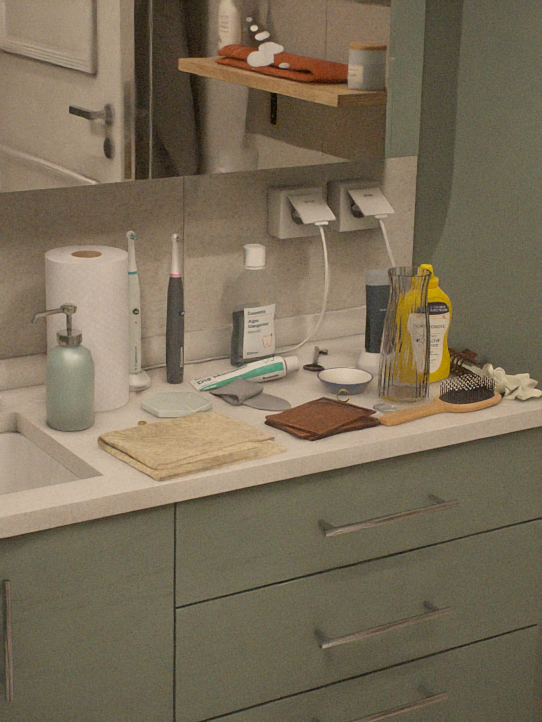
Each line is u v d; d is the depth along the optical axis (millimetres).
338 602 2357
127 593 2150
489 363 2503
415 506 2388
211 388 2503
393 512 2367
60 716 2145
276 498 2243
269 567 2269
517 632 2580
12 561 2041
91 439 2279
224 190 2615
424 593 2446
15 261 2449
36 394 2467
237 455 2211
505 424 2425
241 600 2258
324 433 2296
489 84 2613
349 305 2816
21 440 2372
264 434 2296
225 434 2273
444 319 2547
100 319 2353
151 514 2137
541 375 2603
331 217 2621
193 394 2447
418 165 2808
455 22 2665
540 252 2563
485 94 2625
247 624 2275
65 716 2149
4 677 2036
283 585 2292
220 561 2219
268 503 2238
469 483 2435
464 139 2688
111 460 2200
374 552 2368
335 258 2772
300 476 2255
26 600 2068
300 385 2539
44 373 2511
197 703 2265
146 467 2159
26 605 2070
